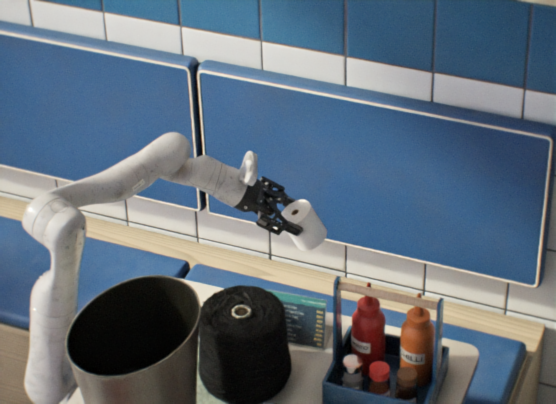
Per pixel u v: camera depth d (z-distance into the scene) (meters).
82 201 2.705
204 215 3.530
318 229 2.950
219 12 3.158
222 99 3.221
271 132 3.221
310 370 2.687
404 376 2.539
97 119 3.406
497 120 2.985
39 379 2.844
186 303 2.445
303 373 2.681
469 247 3.188
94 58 3.300
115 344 2.484
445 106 3.034
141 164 2.760
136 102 3.327
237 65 3.199
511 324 3.297
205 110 3.259
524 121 2.978
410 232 3.229
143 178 2.756
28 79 3.419
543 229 3.080
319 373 2.680
